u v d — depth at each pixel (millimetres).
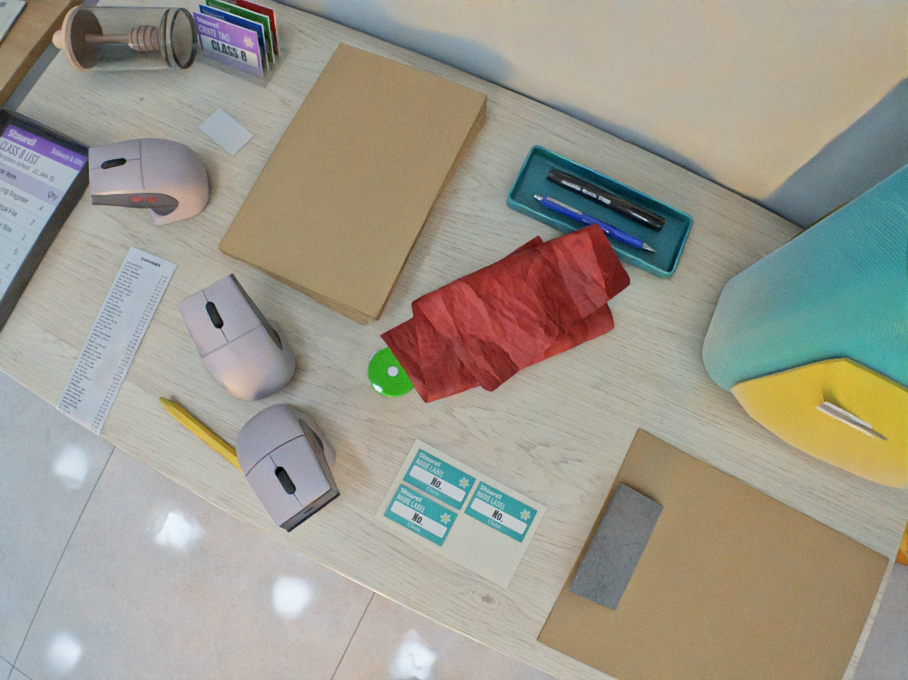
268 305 558
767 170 541
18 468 1376
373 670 1291
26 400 1417
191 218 578
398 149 555
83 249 569
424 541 511
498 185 590
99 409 532
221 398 537
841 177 494
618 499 497
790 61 410
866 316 317
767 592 500
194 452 525
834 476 528
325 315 557
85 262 566
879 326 310
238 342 470
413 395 541
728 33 417
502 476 526
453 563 508
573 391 544
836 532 512
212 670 1280
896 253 290
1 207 571
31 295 557
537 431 535
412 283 565
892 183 320
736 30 411
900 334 299
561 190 587
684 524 514
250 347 474
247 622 1309
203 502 1371
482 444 532
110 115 606
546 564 508
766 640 490
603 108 580
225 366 472
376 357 538
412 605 499
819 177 511
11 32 637
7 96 629
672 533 512
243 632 1303
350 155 553
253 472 447
